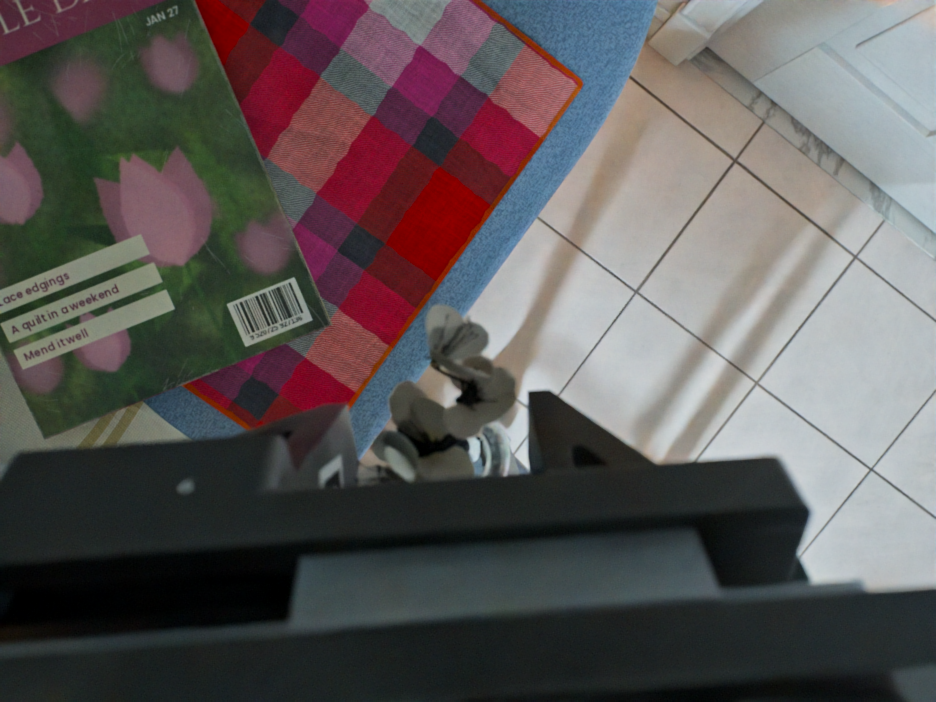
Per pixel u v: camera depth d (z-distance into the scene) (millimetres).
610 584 65
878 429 1407
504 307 1345
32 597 75
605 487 71
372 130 443
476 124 445
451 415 122
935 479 1427
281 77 436
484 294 1340
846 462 1415
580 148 452
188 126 431
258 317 448
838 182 1335
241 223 440
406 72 438
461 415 124
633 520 68
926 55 935
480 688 55
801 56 1113
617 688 54
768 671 55
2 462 464
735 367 1380
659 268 1345
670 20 1154
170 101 429
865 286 1365
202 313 446
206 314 446
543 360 1362
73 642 69
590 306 1351
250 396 464
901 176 1239
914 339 1384
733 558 73
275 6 430
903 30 922
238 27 431
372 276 456
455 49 438
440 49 437
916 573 1455
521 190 452
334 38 434
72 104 427
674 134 1311
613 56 443
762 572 75
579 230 1329
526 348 1358
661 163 1317
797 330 1374
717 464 73
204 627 75
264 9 430
